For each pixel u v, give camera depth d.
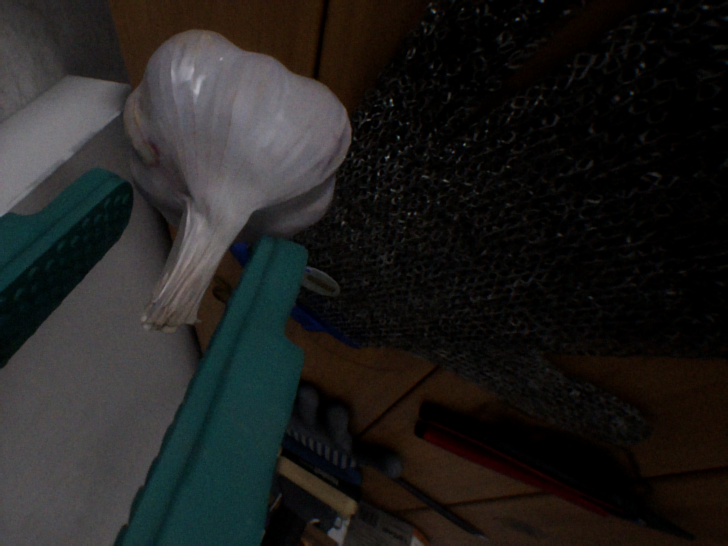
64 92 0.259
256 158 0.074
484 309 0.155
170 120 0.078
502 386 0.189
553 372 0.164
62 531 0.365
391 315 0.191
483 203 0.125
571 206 0.116
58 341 0.251
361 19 0.115
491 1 0.090
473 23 0.100
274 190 0.075
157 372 0.428
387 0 0.108
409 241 0.154
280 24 0.130
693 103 0.083
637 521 0.197
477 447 0.252
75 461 0.335
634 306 0.127
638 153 0.100
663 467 0.175
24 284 0.067
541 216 0.124
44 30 0.253
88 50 0.290
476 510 0.341
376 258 0.167
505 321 0.164
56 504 0.334
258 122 0.073
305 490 0.541
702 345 0.117
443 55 0.103
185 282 0.076
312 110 0.074
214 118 0.074
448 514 0.381
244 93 0.073
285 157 0.073
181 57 0.077
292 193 0.076
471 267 0.146
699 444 0.154
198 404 0.050
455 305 0.163
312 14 0.122
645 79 0.089
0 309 0.062
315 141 0.074
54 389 0.267
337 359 0.286
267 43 0.138
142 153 0.086
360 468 0.457
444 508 0.387
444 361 0.201
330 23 0.121
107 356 0.315
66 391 0.281
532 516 0.286
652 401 0.152
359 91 0.131
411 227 0.159
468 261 0.145
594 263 0.119
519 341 0.170
